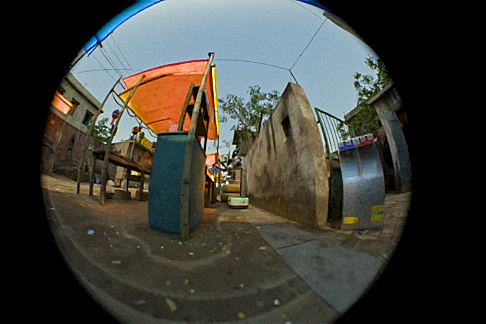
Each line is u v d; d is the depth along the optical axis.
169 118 2.760
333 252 0.319
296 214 1.144
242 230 1.006
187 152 0.818
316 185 0.886
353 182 0.538
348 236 0.390
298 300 0.135
